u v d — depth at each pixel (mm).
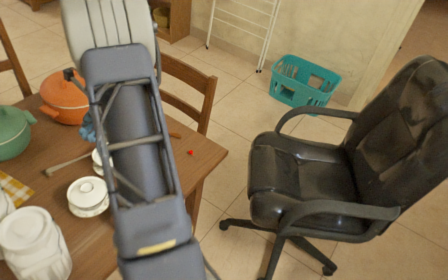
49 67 2718
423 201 2185
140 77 373
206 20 3185
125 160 367
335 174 1560
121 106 372
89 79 360
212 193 2027
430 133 1108
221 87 2810
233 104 2666
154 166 375
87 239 923
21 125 1054
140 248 341
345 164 1599
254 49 3053
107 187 353
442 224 2071
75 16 354
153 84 377
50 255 732
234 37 3107
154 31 419
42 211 738
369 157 1410
